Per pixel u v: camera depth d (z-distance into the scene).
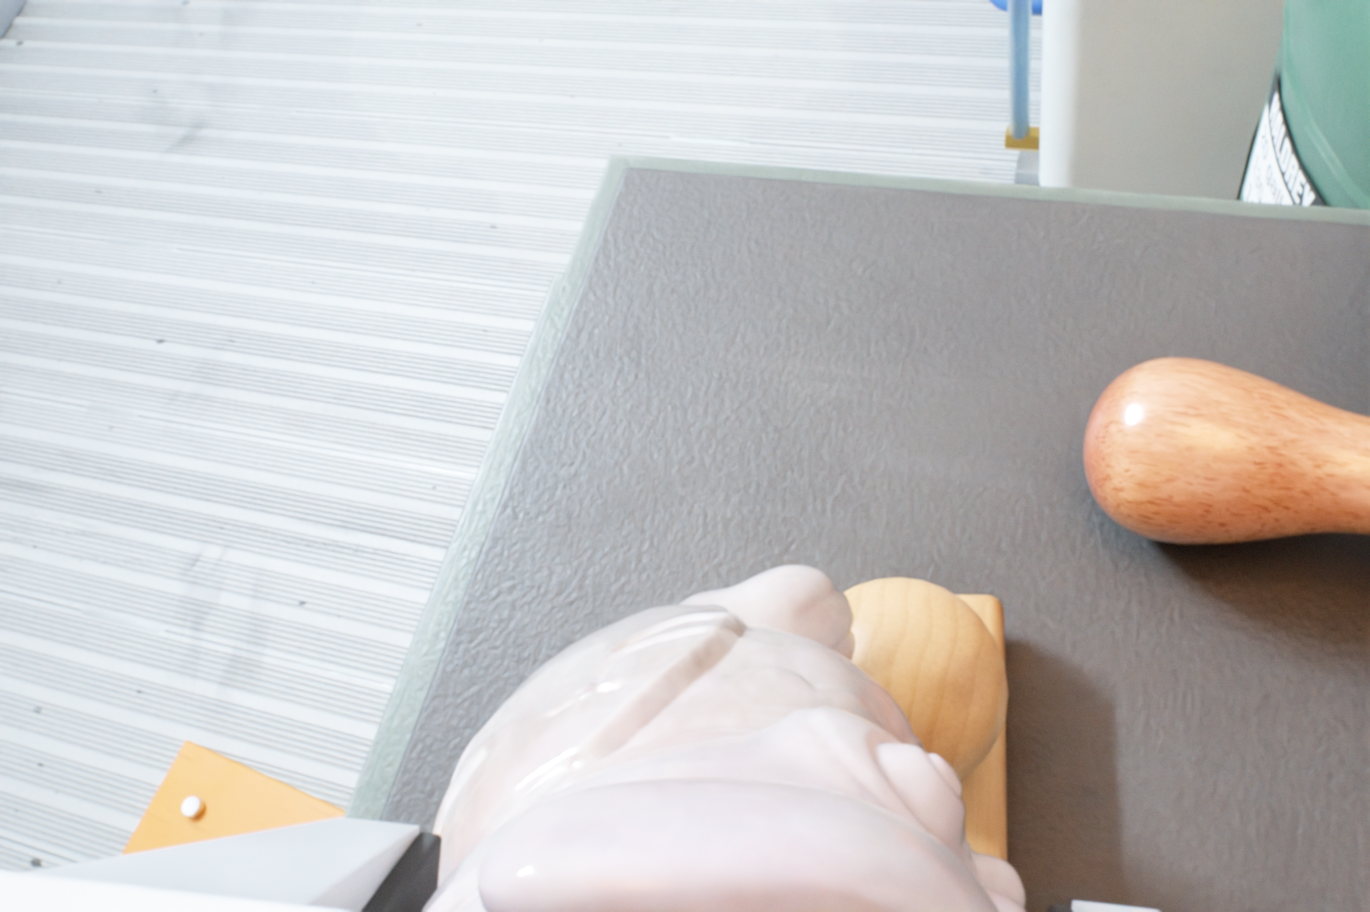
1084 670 0.233
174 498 1.296
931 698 0.163
